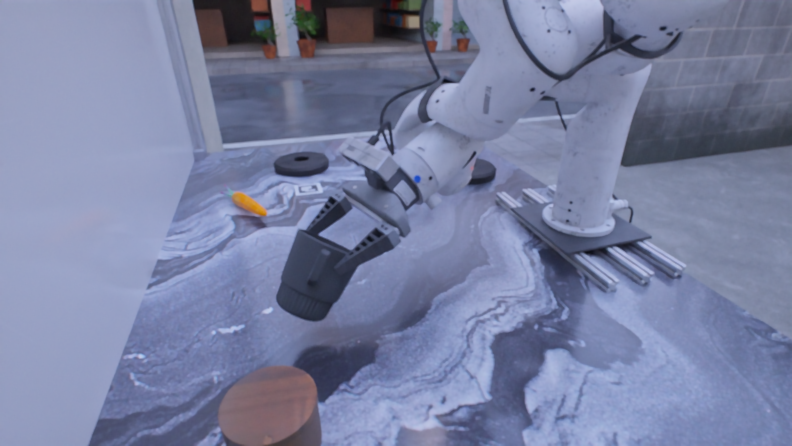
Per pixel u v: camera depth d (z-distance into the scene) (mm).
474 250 748
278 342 548
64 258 431
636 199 2815
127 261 593
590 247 705
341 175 1071
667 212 2642
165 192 838
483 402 465
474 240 779
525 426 439
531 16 391
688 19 359
